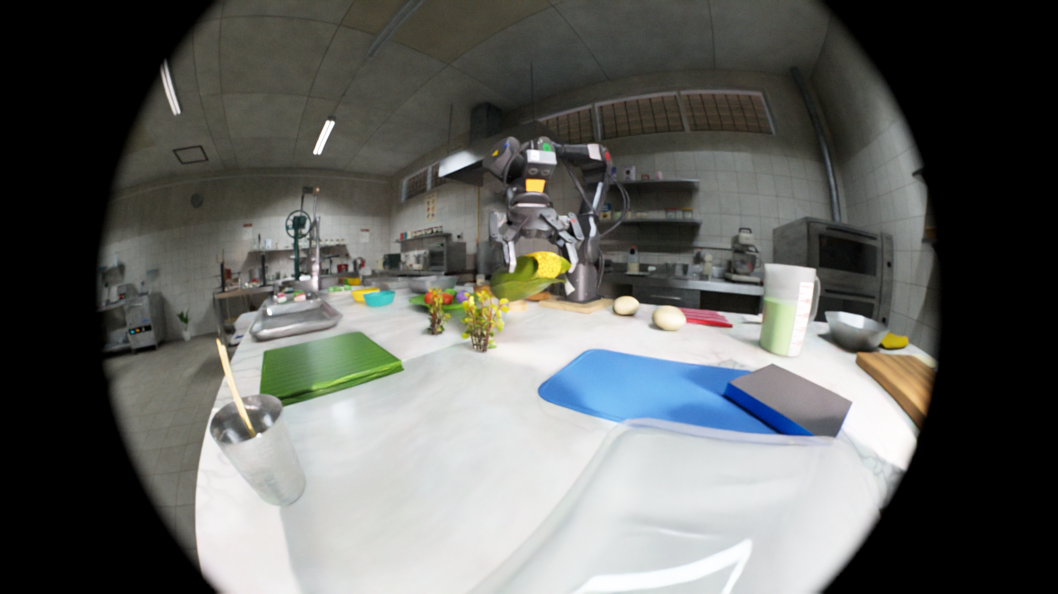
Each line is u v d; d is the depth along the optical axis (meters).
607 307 0.578
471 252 3.520
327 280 1.086
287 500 0.056
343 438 0.125
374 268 4.999
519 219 0.350
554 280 0.299
